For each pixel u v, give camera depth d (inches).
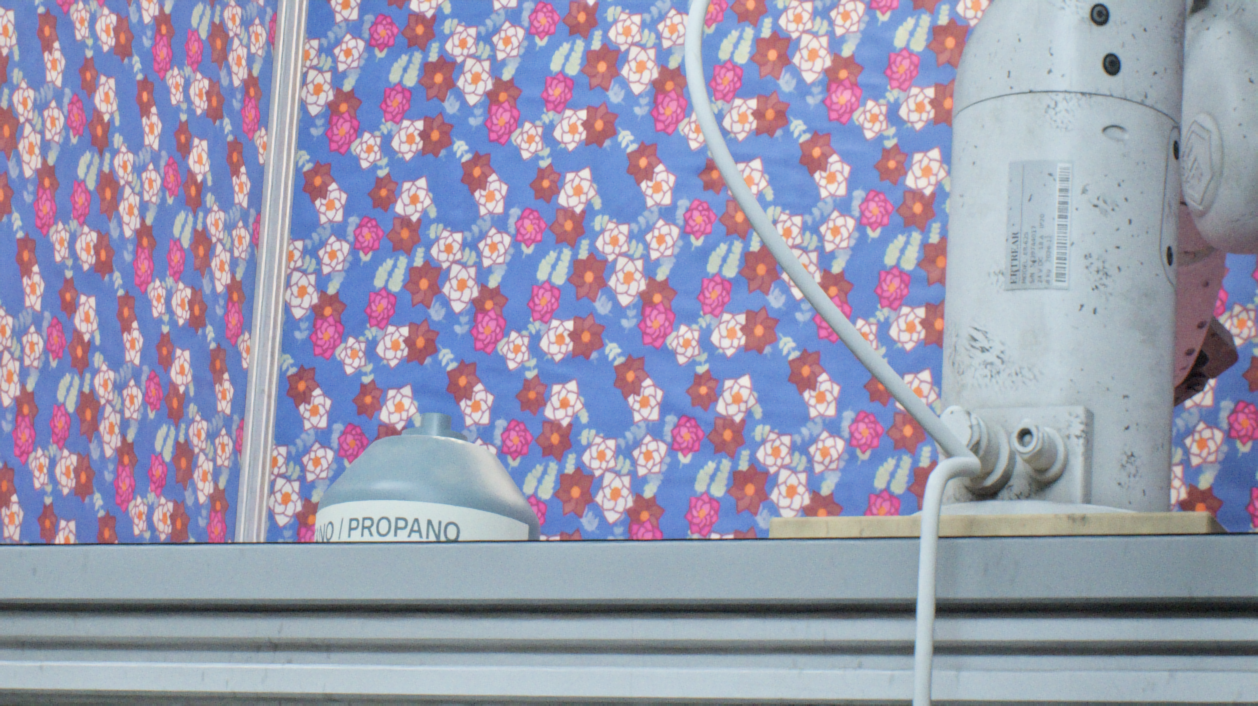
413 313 119.76
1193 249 73.08
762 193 115.10
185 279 117.76
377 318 120.32
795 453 112.70
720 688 57.16
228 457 119.87
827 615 56.63
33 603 62.79
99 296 113.05
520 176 119.09
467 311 118.88
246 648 61.41
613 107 118.12
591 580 58.11
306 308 121.61
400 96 121.76
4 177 108.50
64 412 111.04
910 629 55.98
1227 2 69.66
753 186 115.30
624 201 117.21
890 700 55.88
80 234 112.18
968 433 56.19
